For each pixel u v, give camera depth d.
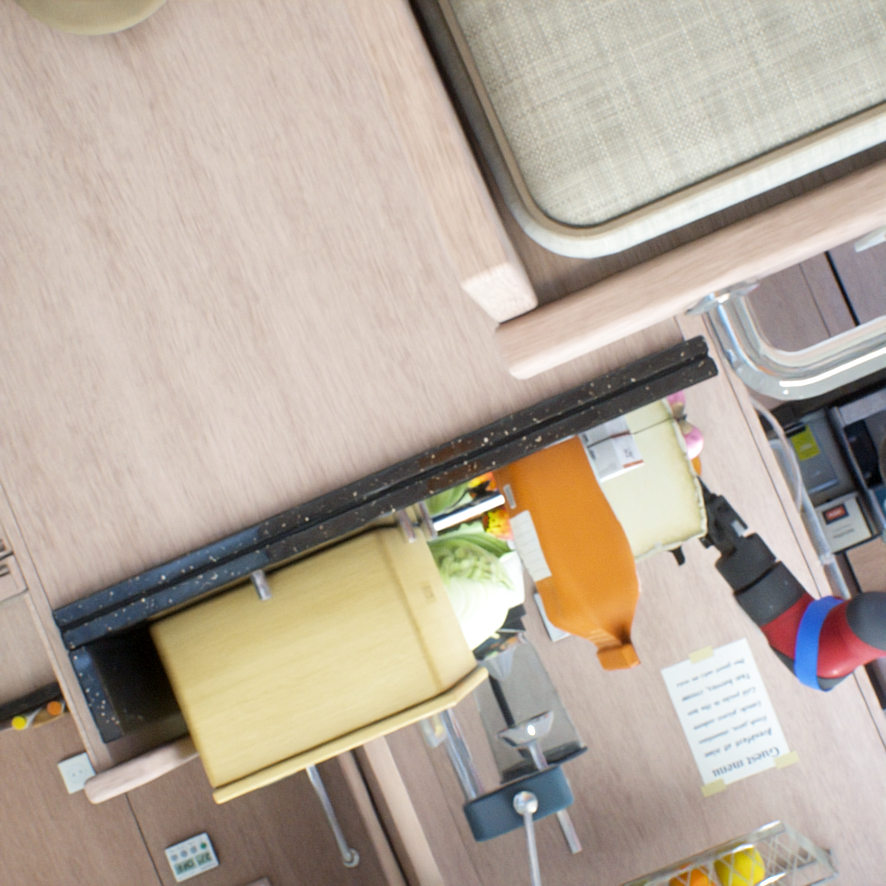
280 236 2.163
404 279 2.151
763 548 3.401
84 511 2.174
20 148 2.187
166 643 2.270
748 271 1.134
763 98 1.046
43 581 2.176
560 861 4.143
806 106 1.047
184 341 2.169
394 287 2.152
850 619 3.307
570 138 1.052
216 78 2.172
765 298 6.005
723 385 4.135
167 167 2.174
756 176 1.064
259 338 2.162
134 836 6.672
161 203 2.174
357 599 2.254
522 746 3.434
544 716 3.424
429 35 1.165
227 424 2.163
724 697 4.122
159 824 6.666
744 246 1.133
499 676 3.449
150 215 2.174
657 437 2.637
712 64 1.047
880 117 1.050
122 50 2.180
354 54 2.160
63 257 2.181
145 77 2.178
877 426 6.235
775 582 3.387
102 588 2.171
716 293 1.140
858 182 1.129
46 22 2.151
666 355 2.112
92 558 2.172
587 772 4.142
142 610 2.151
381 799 6.855
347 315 2.155
